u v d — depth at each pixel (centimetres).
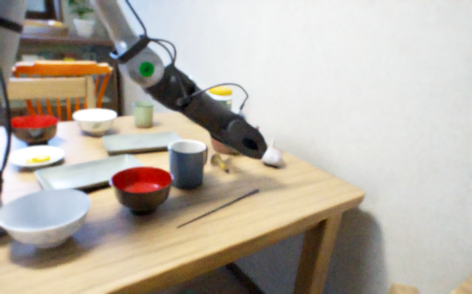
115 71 213.8
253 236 59.0
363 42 79.2
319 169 89.4
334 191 77.9
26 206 54.0
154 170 66.7
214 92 107.4
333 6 84.0
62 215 56.3
